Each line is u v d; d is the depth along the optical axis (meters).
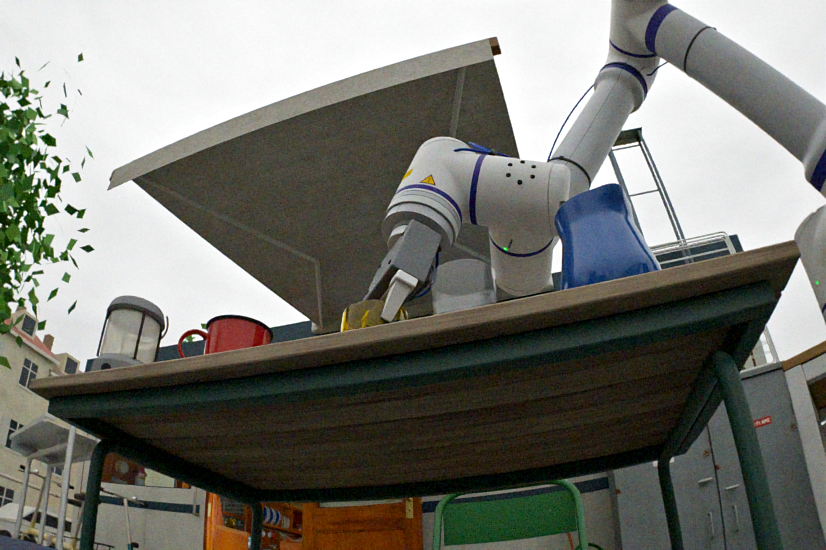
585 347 0.415
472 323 0.430
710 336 0.471
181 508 3.355
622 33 0.946
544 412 0.620
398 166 2.228
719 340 0.481
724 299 0.390
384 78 1.673
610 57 1.020
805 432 0.549
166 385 0.533
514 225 0.710
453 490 0.903
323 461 0.791
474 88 1.846
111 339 0.664
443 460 0.795
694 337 0.470
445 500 1.379
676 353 0.498
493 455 0.783
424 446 0.723
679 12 0.836
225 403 0.503
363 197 2.411
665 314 0.403
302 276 3.060
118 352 0.654
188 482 0.767
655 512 1.986
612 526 2.498
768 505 0.314
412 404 0.577
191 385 0.521
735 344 0.442
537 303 0.420
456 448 0.738
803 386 0.577
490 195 0.694
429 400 0.567
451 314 0.441
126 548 3.284
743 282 0.388
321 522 2.958
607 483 2.637
